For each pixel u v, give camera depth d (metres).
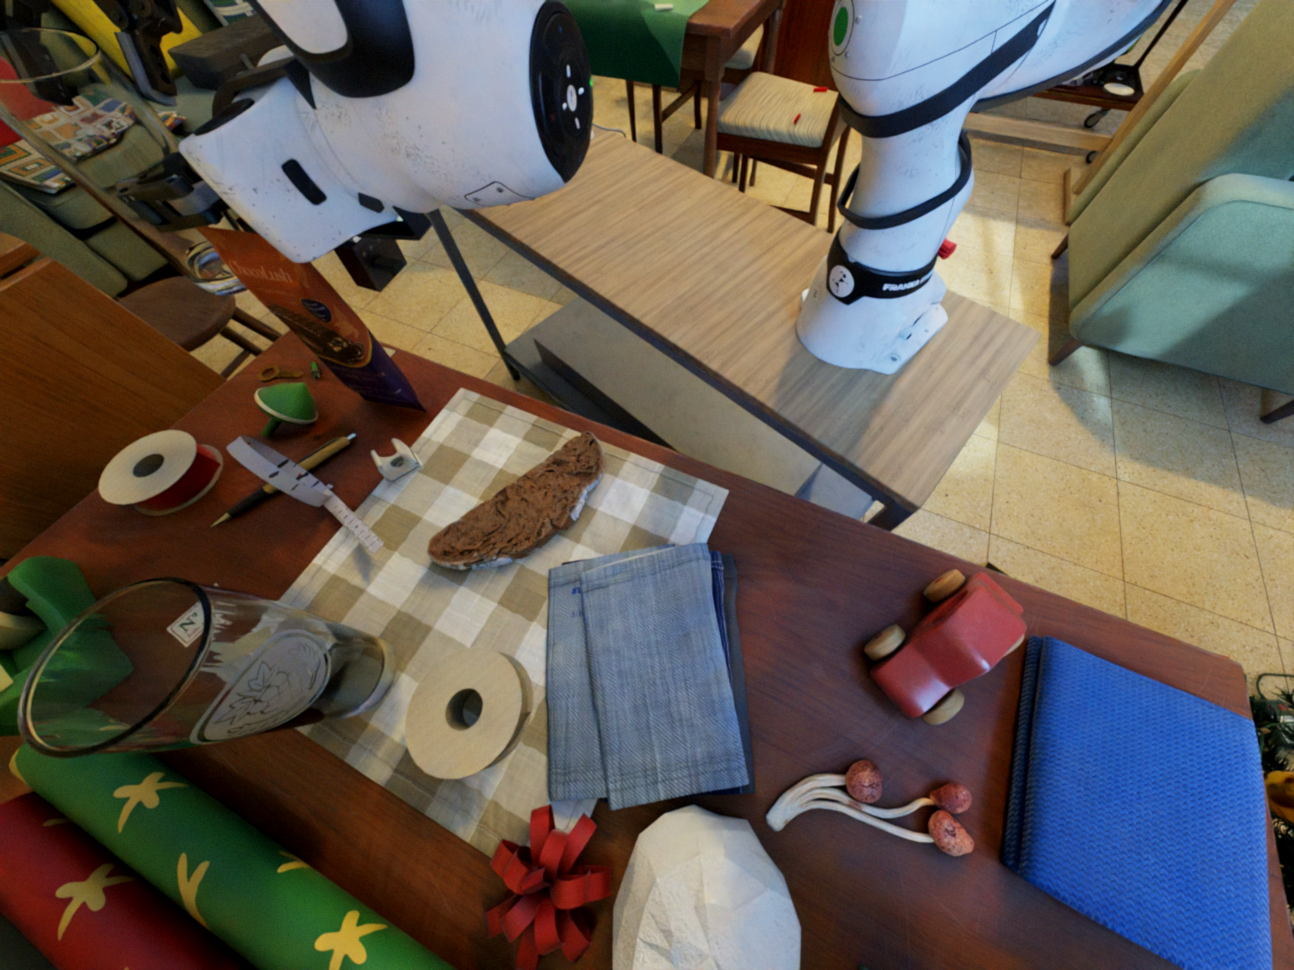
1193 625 1.065
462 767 0.280
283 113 0.220
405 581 0.369
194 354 1.572
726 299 0.657
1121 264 1.209
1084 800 0.267
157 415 0.846
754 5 1.189
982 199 1.982
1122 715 0.291
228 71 1.617
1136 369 1.470
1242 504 1.221
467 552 0.368
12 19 0.301
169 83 0.325
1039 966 0.253
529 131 0.201
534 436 0.441
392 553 0.382
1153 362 1.484
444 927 0.264
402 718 0.318
